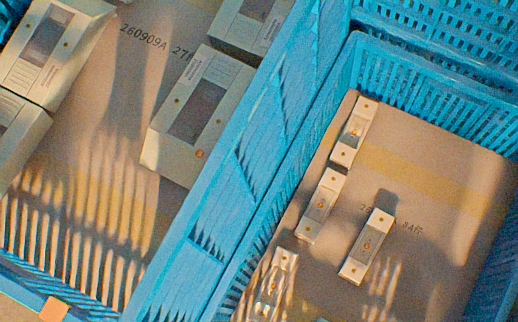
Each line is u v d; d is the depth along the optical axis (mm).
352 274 1173
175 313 818
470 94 1077
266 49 843
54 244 841
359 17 1104
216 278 989
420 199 1231
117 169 862
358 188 1245
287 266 1186
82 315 669
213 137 808
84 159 869
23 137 834
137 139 871
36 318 1865
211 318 986
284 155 1060
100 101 890
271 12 852
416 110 1254
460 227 1211
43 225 849
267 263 1220
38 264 835
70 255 835
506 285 980
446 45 1062
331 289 1198
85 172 864
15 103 848
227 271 1003
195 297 928
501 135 1169
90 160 868
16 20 903
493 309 990
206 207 742
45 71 855
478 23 951
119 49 909
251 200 965
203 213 740
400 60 1087
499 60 1057
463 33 1006
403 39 1100
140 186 853
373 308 1184
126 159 865
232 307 1222
